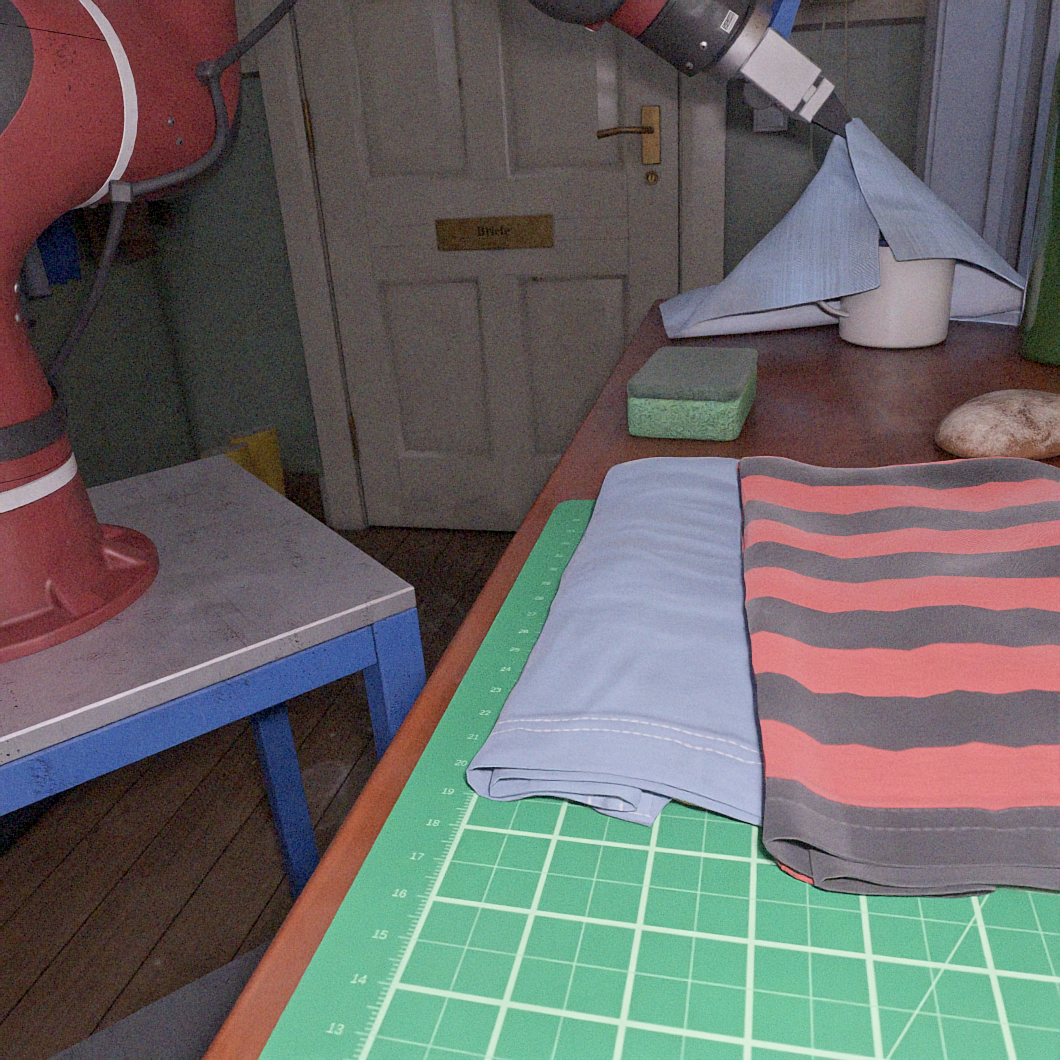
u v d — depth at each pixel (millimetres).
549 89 2100
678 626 294
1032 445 455
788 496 356
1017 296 727
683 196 2114
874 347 691
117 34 517
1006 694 245
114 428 2375
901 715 245
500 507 2577
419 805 253
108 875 1472
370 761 1705
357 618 592
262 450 2388
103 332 2318
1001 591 284
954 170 1802
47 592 586
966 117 1759
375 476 2628
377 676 625
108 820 1595
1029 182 1737
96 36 500
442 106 2170
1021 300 729
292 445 2649
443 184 2241
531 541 412
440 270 2333
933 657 259
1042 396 481
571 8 549
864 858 211
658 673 273
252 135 2297
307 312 2448
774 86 675
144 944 1338
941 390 584
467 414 2488
